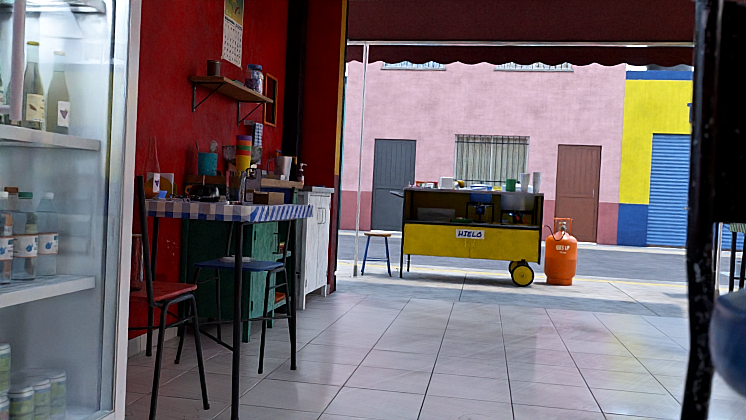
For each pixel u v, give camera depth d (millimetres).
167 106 3205
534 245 6143
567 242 6351
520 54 6024
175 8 3235
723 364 433
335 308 4496
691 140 586
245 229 3369
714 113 577
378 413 2362
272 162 4813
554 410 2491
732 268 5856
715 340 451
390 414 2358
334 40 5060
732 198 585
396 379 2813
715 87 579
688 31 5671
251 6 4242
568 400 2628
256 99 4015
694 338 570
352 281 5948
